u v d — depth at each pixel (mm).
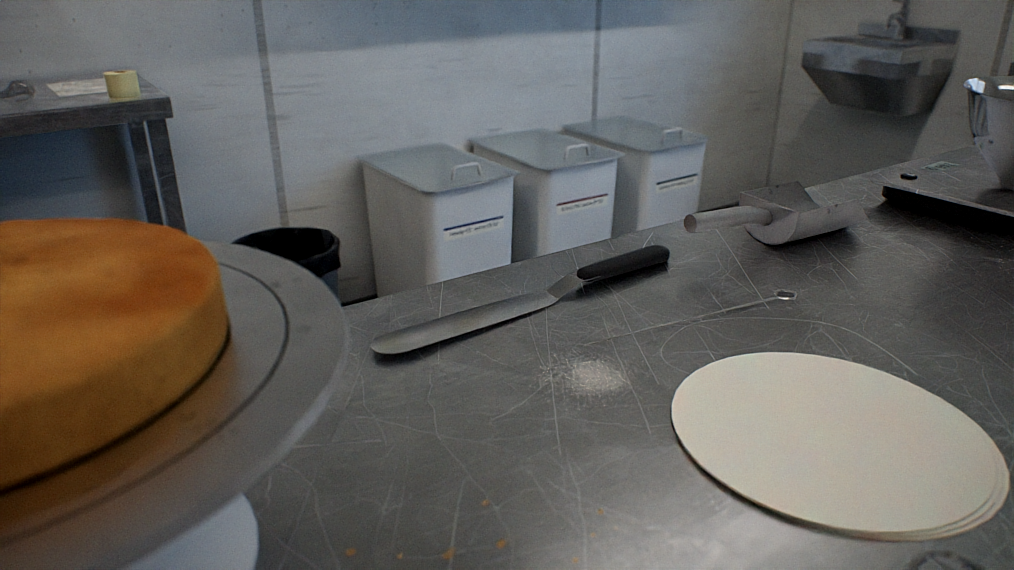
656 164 2434
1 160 1825
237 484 235
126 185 2005
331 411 485
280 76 2134
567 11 2599
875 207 868
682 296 645
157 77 1957
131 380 252
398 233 2211
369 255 2494
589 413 482
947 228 802
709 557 366
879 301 634
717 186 3361
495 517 394
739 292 652
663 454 442
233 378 290
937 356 547
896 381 509
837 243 761
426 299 642
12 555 204
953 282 670
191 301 284
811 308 622
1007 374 523
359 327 594
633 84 2881
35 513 219
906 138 2938
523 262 717
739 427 461
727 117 3243
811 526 386
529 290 658
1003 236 779
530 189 2279
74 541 209
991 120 783
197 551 346
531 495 410
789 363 532
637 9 2767
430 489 414
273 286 370
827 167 3265
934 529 379
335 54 2200
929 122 2848
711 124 3201
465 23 2399
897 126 2958
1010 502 400
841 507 393
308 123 2226
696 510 398
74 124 1489
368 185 2310
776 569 359
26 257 313
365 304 633
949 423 463
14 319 264
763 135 3420
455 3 2356
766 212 741
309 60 2164
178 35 1951
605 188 2348
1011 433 458
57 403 232
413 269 2186
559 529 385
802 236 741
